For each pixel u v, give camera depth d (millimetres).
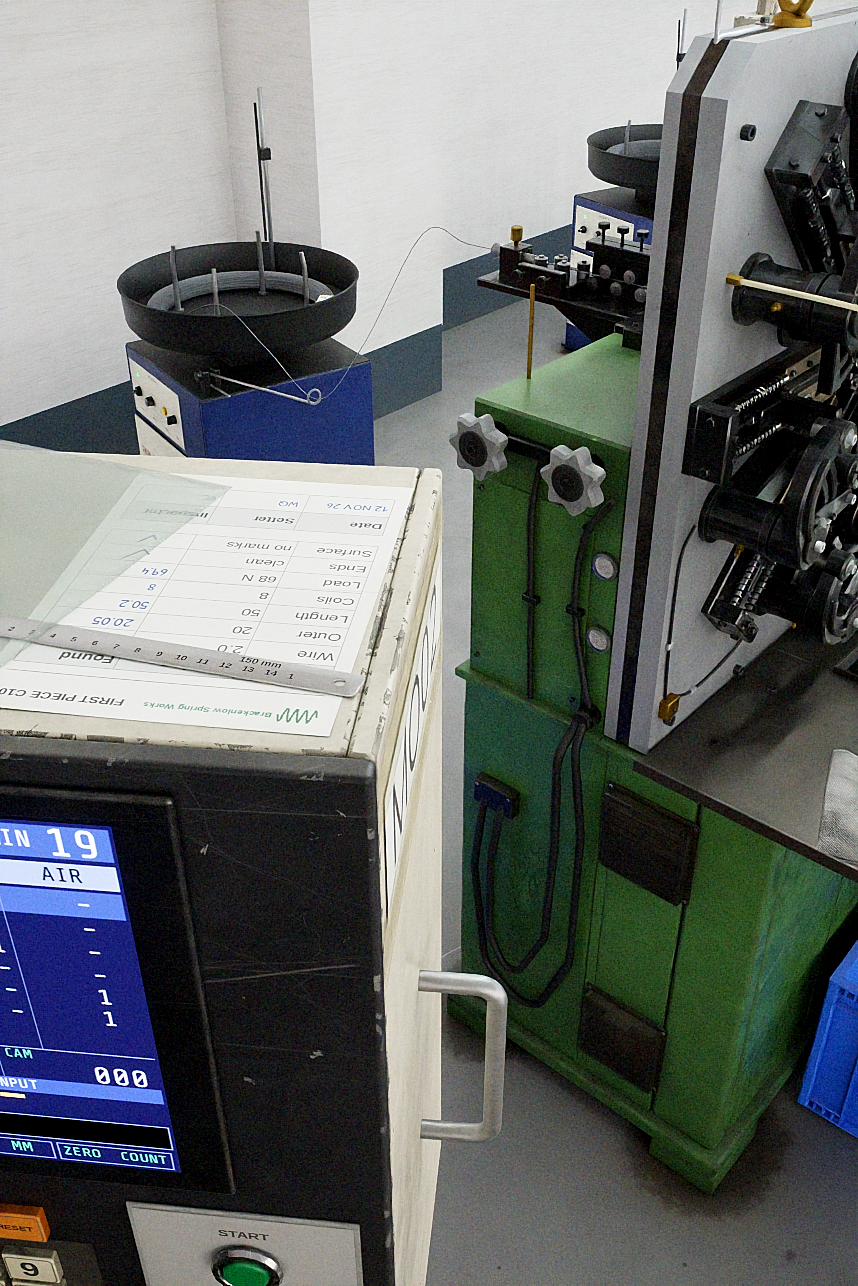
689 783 1570
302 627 525
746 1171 1978
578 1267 1848
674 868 1661
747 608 1630
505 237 5322
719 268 1285
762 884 1594
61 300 3773
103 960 506
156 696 484
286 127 3823
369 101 3871
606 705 1648
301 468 655
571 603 1603
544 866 1886
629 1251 1868
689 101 1201
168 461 663
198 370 3202
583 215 4689
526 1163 1991
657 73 5732
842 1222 1906
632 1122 1993
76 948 504
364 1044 528
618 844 1718
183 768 450
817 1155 2002
